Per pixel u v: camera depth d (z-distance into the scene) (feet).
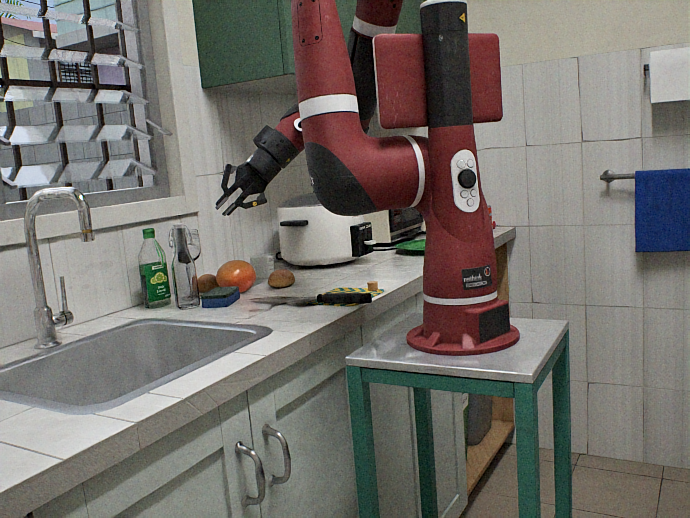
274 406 3.690
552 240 7.809
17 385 3.751
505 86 7.756
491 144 7.971
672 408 7.454
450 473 6.262
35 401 3.089
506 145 7.880
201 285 5.404
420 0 7.653
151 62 5.474
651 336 7.432
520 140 7.785
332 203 3.702
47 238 4.460
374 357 3.714
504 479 7.656
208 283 5.412
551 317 7.984
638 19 6.914
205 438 3.188
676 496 6.946
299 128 4.822
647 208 6.964
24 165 22.415
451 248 3.681
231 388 3.299
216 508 3.299
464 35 3.572
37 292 4.053
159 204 5.328
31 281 4.355
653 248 7.000
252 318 4.428
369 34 4.146
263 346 3.735
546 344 3.680
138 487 2.812
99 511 2.629
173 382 3.232
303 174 7.254
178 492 3.061
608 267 7.538
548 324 4.071
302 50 3.656
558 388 4.136
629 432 7.752
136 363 4.535
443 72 3.572
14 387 3.734
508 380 3.301
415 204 3.904
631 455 7.788
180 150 5.533
